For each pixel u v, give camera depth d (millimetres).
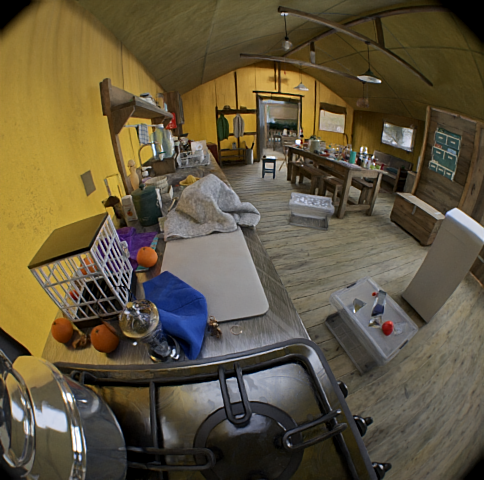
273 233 2216
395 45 1061
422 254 1746
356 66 2377
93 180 723
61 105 385
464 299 1072
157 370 214
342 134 5323
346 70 2747
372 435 552
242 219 642
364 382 843
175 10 572
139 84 1272
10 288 237
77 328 324
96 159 734
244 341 322
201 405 183
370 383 829
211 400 189
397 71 1664
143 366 216
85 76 467
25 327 259
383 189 3689
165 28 780
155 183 805
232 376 215
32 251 339
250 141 5126
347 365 963
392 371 841
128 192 905
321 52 2532
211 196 589
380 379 826
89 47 383
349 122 5059
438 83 1080
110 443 85
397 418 574
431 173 1812
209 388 202
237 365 190
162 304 361
